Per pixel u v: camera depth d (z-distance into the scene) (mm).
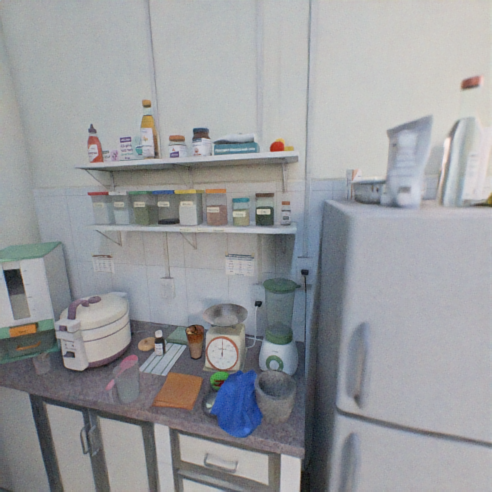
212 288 1362
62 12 1266
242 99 1133
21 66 1393
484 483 528
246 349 1220
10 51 1391
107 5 1201
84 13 1238
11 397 1141
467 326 474
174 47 1162
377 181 691
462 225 442
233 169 1210
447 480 547
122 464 1040
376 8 943
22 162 1487
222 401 890
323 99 1050
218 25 1095
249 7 1050
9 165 1422
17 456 1230
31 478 1239
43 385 1035
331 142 1076
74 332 1021
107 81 1281
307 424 1386
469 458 525
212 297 1374
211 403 918
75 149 1416
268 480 845
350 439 597
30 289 1160
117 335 1134
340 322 568
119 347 1150
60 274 1396
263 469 843
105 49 1249
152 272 1441
